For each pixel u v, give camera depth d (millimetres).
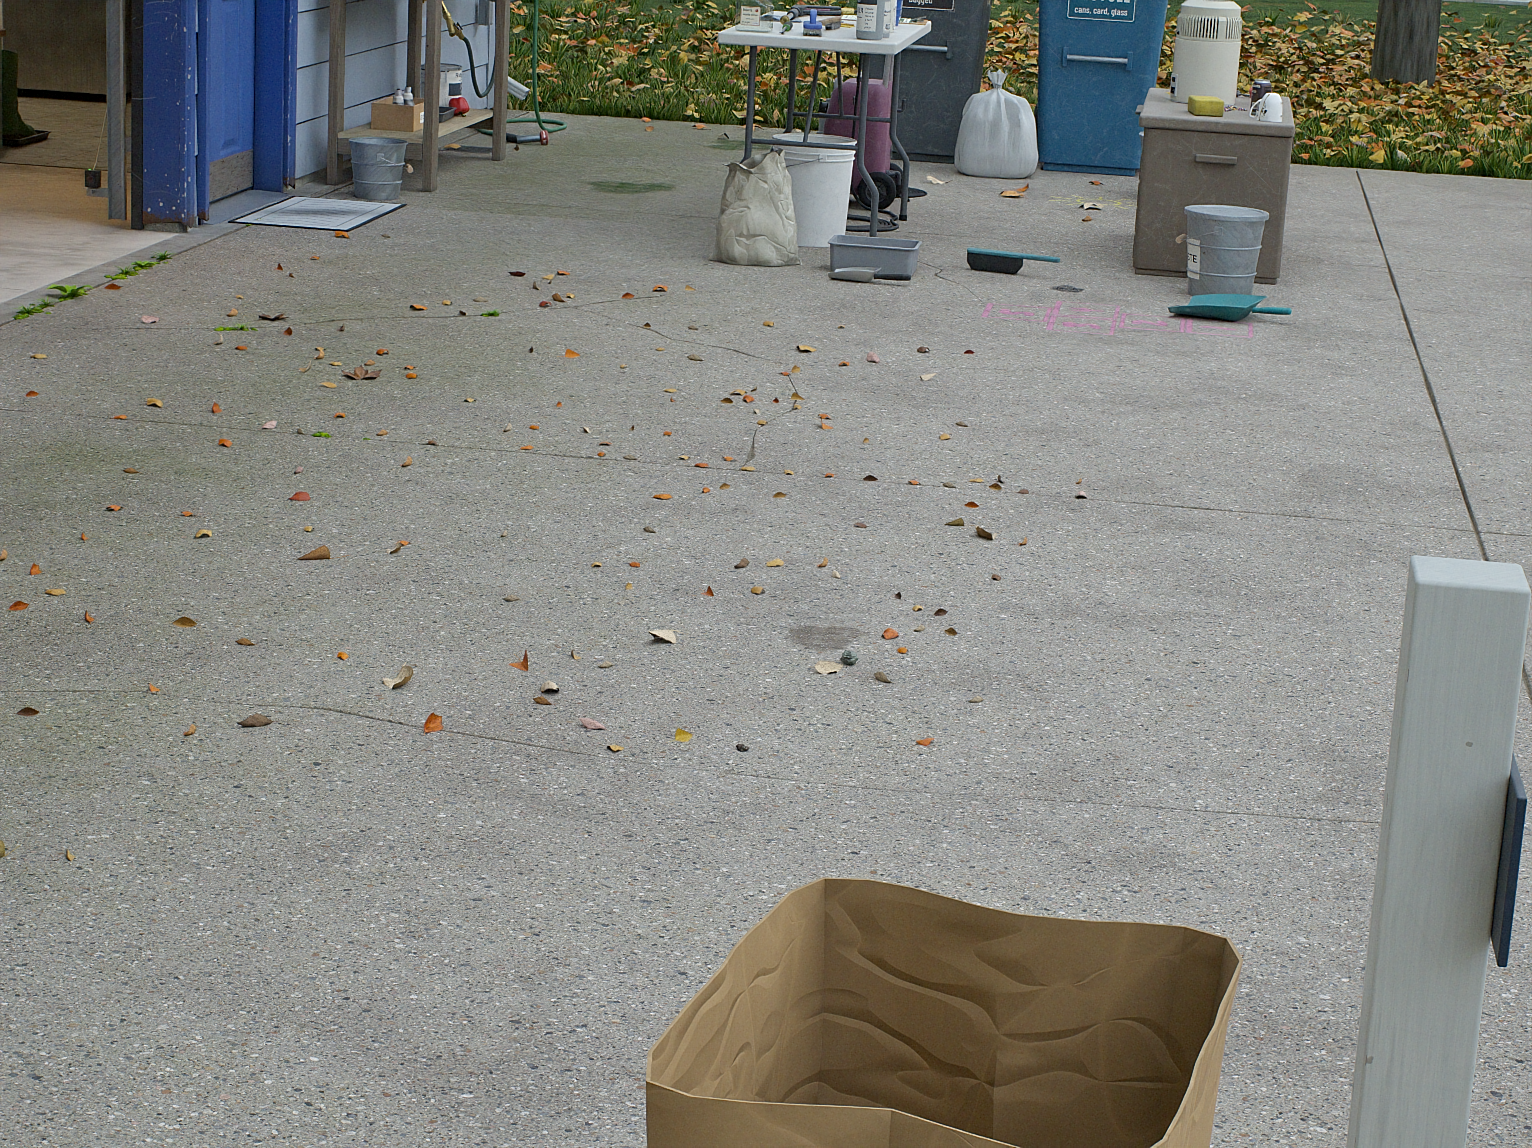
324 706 5132
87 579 5847
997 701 5374
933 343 8931
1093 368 8668
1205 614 6042
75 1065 3666
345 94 12043
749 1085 1944
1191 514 6908
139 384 7712
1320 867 4606
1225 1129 3663
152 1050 3720
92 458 6864
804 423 7682
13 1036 3739
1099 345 9051
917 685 5445
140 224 10246
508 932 4166
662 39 19529
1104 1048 2009
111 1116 3533
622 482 6915
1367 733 5304
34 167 11697
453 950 4091
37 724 4952
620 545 6337
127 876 4298
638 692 5310
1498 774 2413
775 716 5214
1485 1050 3945
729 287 9746
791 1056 2034
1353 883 4544
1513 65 20410
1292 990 4113
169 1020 3812
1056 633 5841
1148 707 5387
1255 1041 3933
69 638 5447
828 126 11767
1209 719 5335
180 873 4321
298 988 3935
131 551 6072
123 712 5039
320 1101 3603
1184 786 4957
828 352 8691
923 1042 2043
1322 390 8523
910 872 4487
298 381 7861
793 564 6258
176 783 4702
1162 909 4392
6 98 12255
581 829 4595
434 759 4885
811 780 4884
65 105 13819
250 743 4915
